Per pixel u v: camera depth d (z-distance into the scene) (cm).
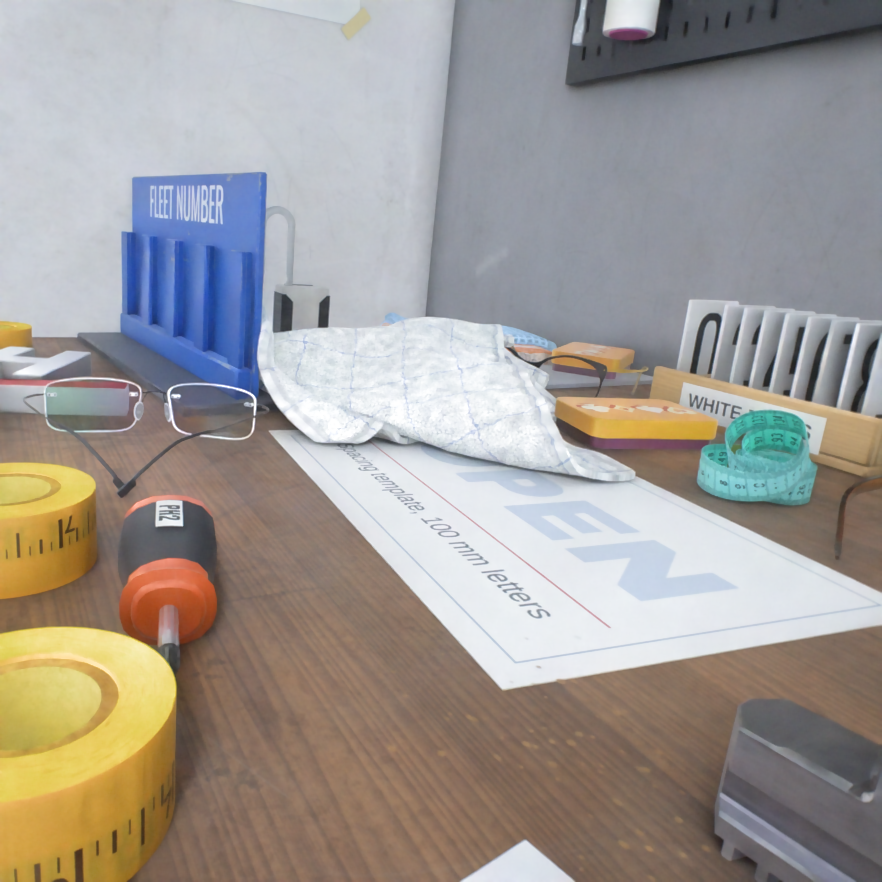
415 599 28.9
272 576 29.9
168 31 98.9
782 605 30.8
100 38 95.7
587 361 61.1
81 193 99.5
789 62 68.6
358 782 19.2
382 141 115.7
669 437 53.2
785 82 69.1
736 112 73.7
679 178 80.0
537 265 101.2
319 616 27.1
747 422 45.1
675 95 80.0
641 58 81.7
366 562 31.8
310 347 54.7
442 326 59.2
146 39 98.0
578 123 93.0
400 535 34.8
